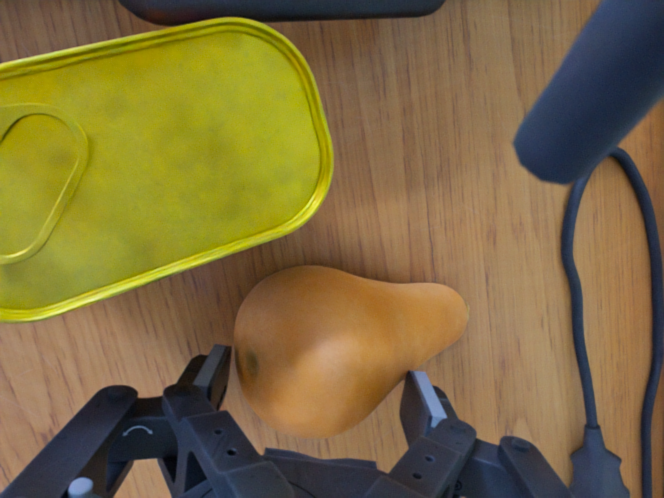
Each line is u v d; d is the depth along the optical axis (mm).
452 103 236
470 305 259
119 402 135
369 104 221
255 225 129
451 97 235
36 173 109
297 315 164
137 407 143
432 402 165
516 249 264
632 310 307
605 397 310
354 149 221
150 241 120
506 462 138
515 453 139
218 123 121
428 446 128
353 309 169
